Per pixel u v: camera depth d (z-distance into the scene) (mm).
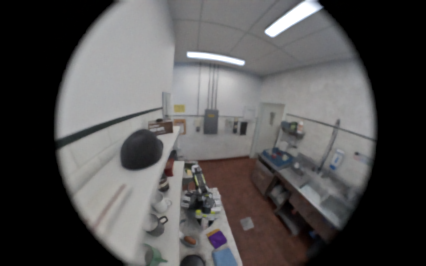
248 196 1672
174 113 2186
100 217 52
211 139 2645
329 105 809
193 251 343
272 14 422
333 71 630
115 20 104
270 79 2073
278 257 463
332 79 681
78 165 85
